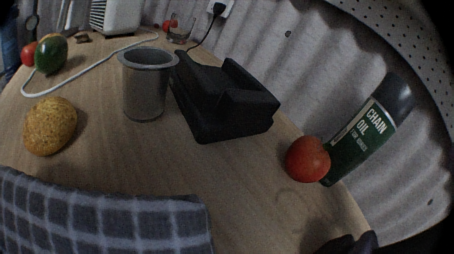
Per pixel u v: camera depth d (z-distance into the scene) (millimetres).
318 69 225
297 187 170
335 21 165
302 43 231
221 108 144
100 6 202
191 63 164
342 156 154
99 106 138
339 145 159
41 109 64
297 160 150
